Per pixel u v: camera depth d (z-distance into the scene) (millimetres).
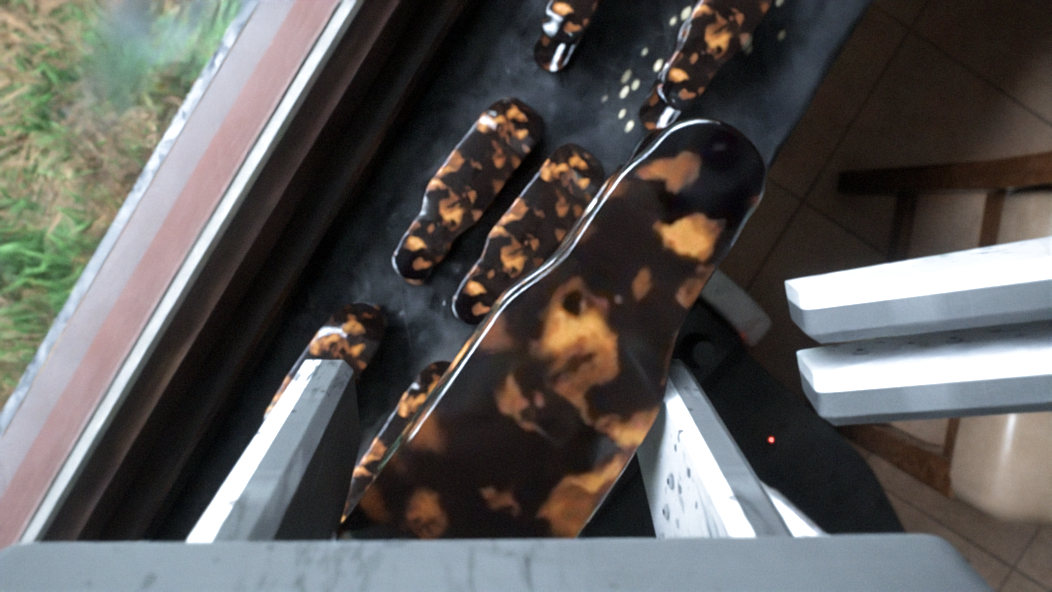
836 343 1164
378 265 388
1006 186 755
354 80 321
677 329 111
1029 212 731
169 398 336
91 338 318
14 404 387
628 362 106
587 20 349
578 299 107
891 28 1138
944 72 1144
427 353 392
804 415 995
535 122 361
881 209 1154
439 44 354
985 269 92
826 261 1156
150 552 60
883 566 60
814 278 116
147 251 316
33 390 318
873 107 1144
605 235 112
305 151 315
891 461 901
